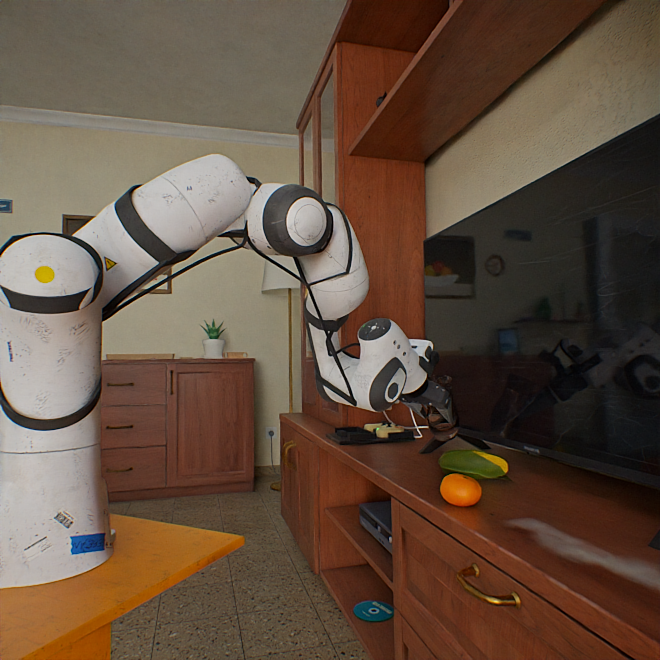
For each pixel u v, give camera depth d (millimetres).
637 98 1052
